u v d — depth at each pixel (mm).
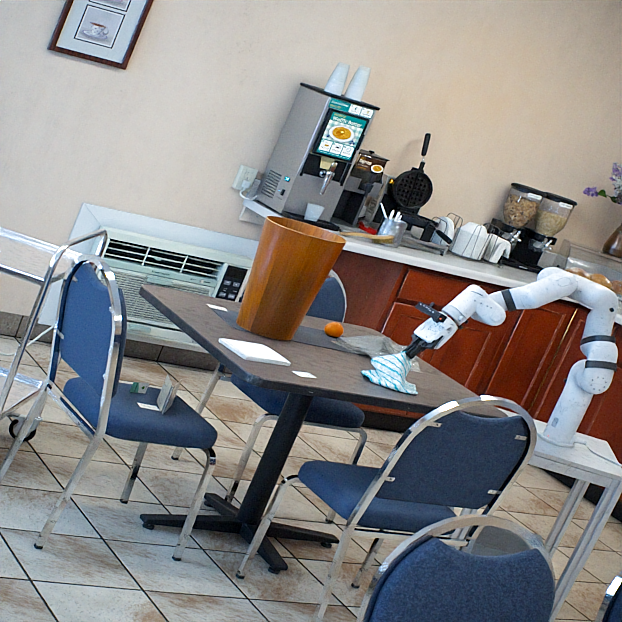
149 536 4442
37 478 4624
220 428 5817
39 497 4468
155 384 6150
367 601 2678
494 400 3846
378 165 6314
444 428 3857
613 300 4497
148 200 6205
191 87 6086
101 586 3966
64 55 5790
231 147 6276
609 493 4483
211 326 4372
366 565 4524
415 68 6515
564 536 5796
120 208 6163
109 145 6029
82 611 3765
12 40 5671
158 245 6196
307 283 4408
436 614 2713
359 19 6298
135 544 4344
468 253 6655
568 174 7120
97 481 4775
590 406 6482
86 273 4133
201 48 6035
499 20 6606
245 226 6457
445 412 3805
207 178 6285
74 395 4246
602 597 5178
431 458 3906
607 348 4489
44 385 4361
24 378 4858
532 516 5942
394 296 6253
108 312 3988
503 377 6679
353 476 4217
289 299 4412
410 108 6586
